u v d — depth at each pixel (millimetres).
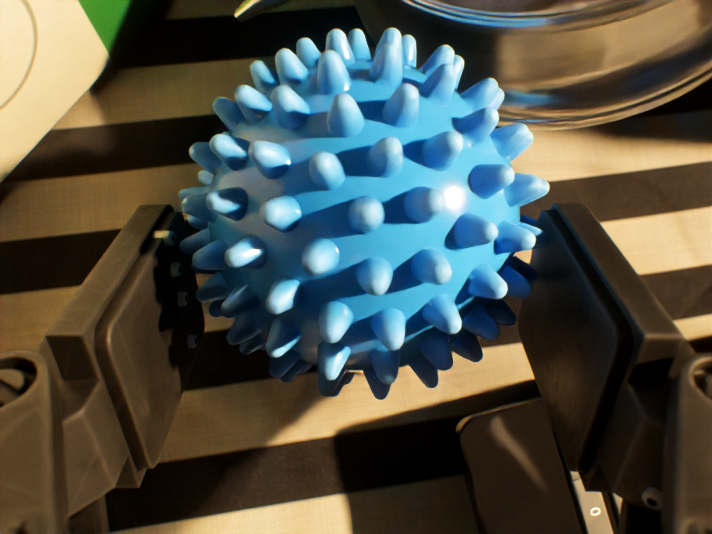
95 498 78
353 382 136
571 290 87
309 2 157
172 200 142
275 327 89
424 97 86
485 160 87
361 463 133
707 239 153
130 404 80
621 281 79
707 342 147
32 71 123
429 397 137
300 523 129
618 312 75
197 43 152
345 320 82
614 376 74
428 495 132
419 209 76
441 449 135
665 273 150
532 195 88
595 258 84
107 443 77
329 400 135
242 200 85
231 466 130
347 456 133
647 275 149
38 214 138
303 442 132
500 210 88
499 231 87
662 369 72
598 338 77
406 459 134
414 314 85
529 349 109
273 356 88
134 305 82
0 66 114
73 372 74
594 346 79
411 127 82
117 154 144
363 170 79
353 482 132
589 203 152
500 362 140
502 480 115
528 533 114
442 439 135
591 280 81
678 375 67
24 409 64
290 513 129
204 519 127
